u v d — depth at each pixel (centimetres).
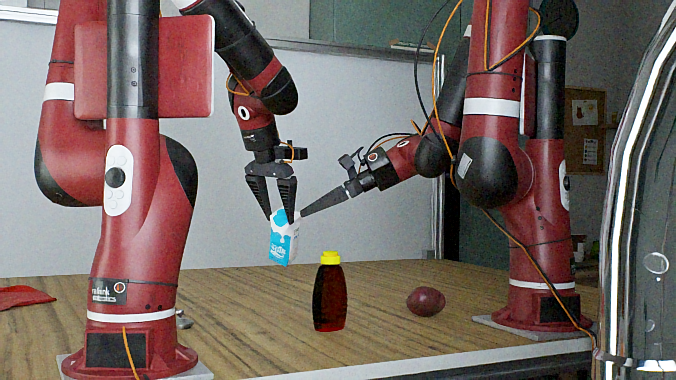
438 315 158.9
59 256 215.3
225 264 239.0
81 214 217.8
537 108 144.1
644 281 17.9
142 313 104.5
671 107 17.1
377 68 263.4
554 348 134.5
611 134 416.6
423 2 287.5
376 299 179.1
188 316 154.0
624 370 18.0
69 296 177.6
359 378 115.5
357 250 261.7
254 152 156.7
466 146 130.7
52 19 208.9
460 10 296.6
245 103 147.6
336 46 251.8
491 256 306.5
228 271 229.2
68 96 120.1
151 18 107.2
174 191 109.5
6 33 207.1
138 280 104.1
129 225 104.8
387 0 280.0
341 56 256.6
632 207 17.9
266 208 165.4
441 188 273.2
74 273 217.3
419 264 255.1
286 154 161.1
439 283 208.5
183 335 135.4
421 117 272.7
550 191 143.3
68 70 120.9
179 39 108.6
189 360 109.1
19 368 110.8
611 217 18.5
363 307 167.6
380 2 278.6
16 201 209.5
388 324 148.2
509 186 130.2
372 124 263.1
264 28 283.5
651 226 17.7
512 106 128.4
